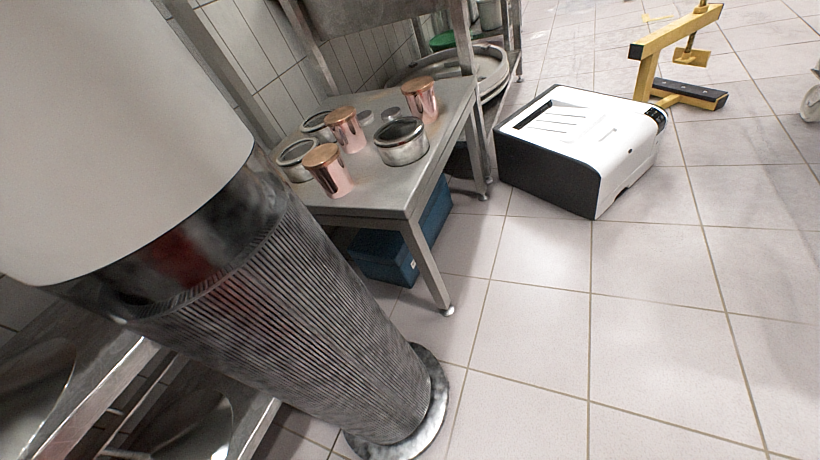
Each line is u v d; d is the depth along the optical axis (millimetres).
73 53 194
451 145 850
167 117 240
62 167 202
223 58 886
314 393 472
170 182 246
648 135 1007
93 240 230
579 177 989
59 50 189
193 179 259
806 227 864
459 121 895
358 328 490
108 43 209
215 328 323
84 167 209
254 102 981
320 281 405
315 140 812
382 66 1707
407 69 1785
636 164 1056
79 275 243
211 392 776
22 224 208
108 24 210
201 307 303
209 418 715
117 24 215
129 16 224
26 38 177
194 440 678
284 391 450
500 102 1428
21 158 190
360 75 1541
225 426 702
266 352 375
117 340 501
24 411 433
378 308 587
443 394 812
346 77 1449
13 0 170
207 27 897
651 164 1150
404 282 1077
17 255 222
